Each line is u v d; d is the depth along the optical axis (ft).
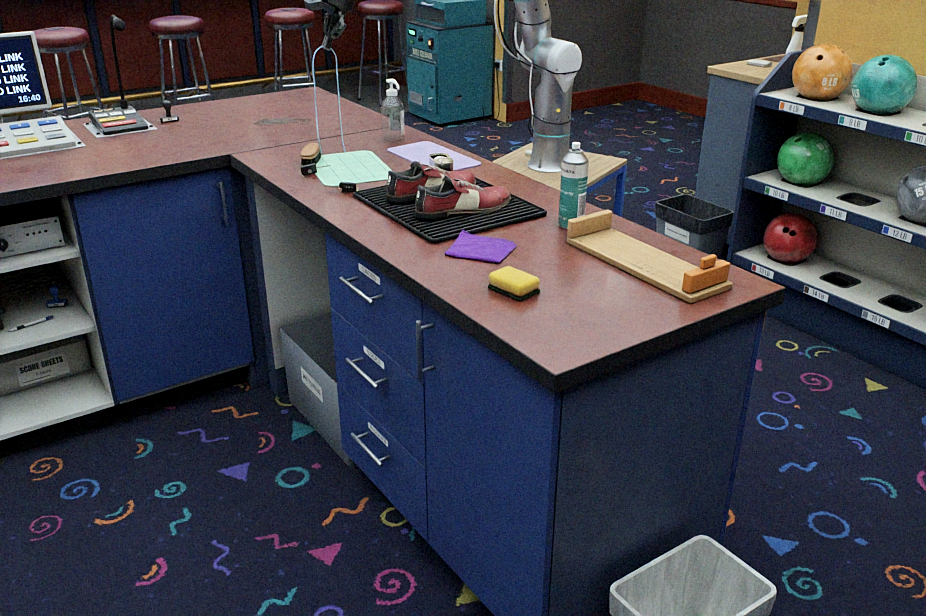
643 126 21.044
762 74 12.471
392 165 8.529
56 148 8.956
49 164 8.526
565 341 5.326
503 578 6.323
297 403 9.800
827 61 10.435
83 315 9.150
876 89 9.894
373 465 7.929
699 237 12.683
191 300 9.319
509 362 5.472
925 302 10.731
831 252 11.864
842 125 10.183
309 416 9.560
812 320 11.421
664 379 5.725
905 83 9.815
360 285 7.114
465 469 6.380
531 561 5.904
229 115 10.272
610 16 21.951
